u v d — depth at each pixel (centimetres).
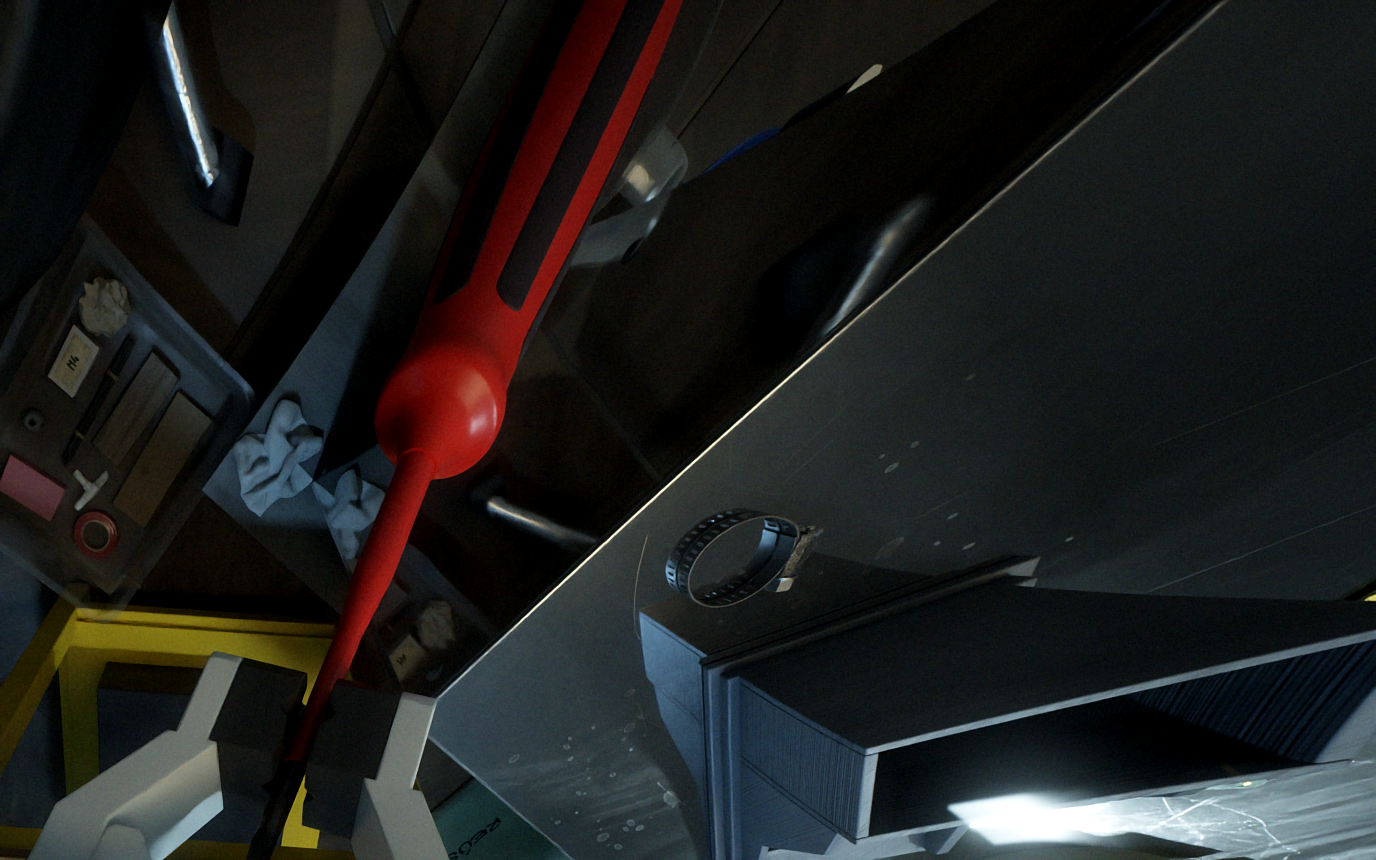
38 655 92.6
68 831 9.8
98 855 9.6
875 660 28.6
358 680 91.3
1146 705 27.5
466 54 89.4
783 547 29.0
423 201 70.2
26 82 23.3
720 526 28.6
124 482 95.8
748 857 35.2
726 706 31.8
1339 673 25.1
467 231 15.1
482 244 14.6
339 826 11.4
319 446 78.9
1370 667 24.8
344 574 88.0
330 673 11.5
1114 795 26.4
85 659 111.7
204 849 60.9
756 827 33.5
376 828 9.8
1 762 74.7
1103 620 26.7
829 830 28.6
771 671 30.3
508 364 14.1
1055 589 28.4
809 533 28.3
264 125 91.2
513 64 67.3
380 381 77.0
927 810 27.6
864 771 26.0
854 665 28.8
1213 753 26.8
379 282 72.9
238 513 84.8
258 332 100.3
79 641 110.1
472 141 68.8
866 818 27.0
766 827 32.7
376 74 89.7
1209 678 26.4
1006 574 29.7
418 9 88.2
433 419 13.6
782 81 92.1
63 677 114.9
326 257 96.0
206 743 10.4
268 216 94.4
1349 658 24.9
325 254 95.9
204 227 95.1
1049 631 27.0
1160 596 26.8
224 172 88.4
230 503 84.2
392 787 9.9
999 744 28.9
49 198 35.9
